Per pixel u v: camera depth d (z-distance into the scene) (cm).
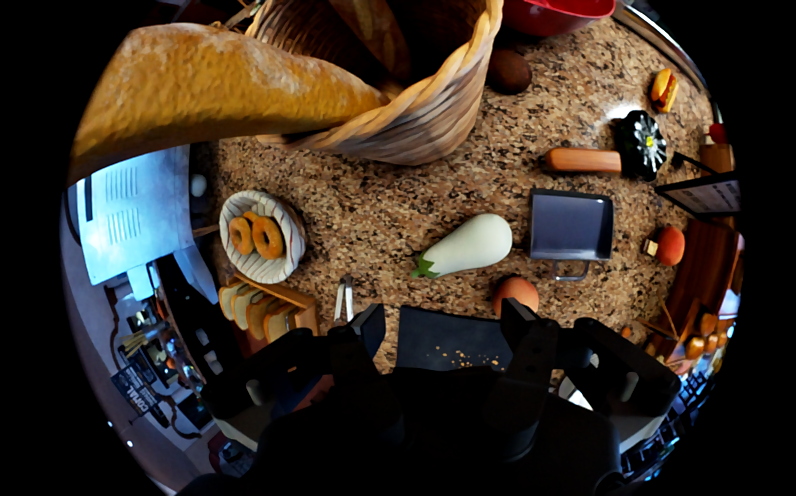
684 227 18.2
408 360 44.8
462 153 32.5
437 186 35.0
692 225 15.9
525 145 29.1
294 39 15.7
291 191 43.7
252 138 43.9
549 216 30.4
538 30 17.3
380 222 39.5
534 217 31.3
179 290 168.7
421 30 21.2
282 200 44.2
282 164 42.8
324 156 39.4
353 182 39.0
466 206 34.5
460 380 5.1
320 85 8.2
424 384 5.1
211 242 60.9
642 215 23.6
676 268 20.8
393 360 47.3
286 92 6.6
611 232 25.5
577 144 25.9
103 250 13.7
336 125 11.3
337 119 10.7
